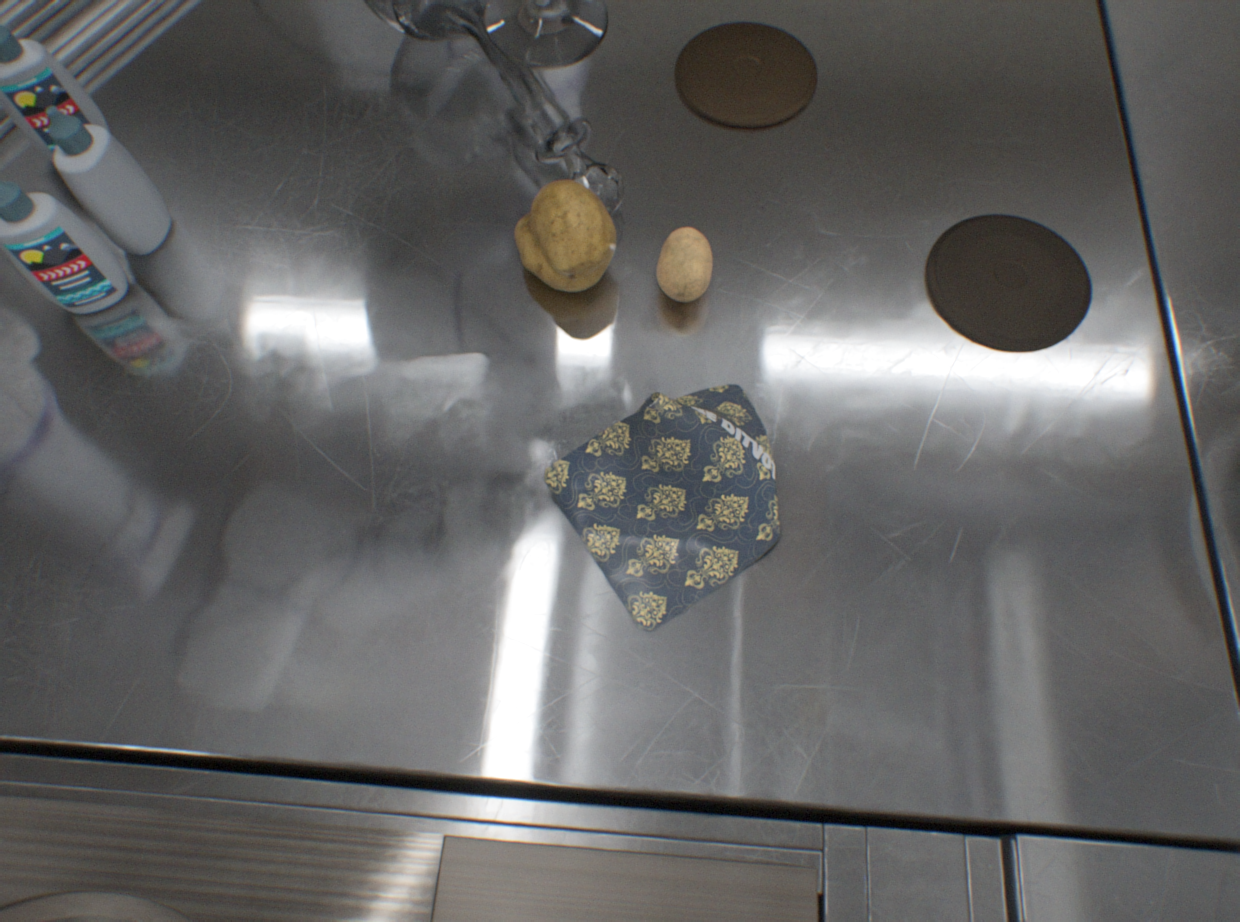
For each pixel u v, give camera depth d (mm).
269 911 488
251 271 681
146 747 533
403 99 754
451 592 571
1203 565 572
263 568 580
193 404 632
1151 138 725
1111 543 579
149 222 671
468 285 672
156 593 574
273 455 614
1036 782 518
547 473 588
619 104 748
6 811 512
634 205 702
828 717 535
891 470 603
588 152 726
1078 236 684
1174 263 672
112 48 785
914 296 663
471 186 713
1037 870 494
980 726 532
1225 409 619
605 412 625
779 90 741
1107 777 519
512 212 701
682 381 635
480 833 522
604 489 574
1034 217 692
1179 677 542
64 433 624
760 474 563
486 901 488
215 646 558
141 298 671
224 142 737
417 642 558
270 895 491
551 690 544
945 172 713
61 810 511
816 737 530
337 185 715
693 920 483
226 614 567
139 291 674
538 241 633
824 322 654
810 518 589
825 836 517
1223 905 486
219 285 676
